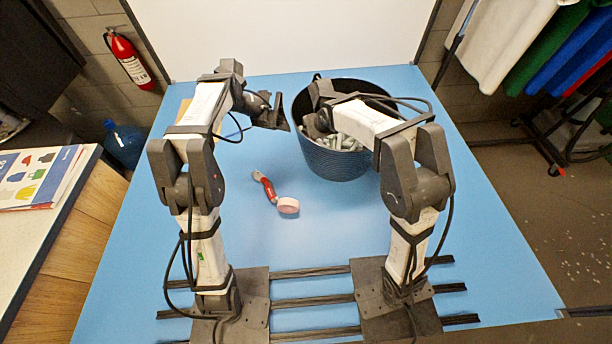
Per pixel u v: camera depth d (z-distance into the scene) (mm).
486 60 1073
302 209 769
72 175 707
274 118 622
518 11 898
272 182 833
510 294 609
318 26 1023
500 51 997
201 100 433
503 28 967
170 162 364
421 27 1060
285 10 961
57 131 1346
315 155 696
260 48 1084
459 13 1198
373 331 555
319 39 1071
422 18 1027
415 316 569
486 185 793
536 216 1557
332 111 481
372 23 1030
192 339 559
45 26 1142
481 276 636
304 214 759
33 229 614
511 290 614
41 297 605
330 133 681
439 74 1242
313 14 982
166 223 759
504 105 1921
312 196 795
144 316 613
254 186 826
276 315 604
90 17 1221
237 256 692
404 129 333
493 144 1915
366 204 771
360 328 564
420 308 578
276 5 943
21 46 1025
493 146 1903
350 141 837
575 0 722
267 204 785
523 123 2034
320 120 533
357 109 440
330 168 724
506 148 1887
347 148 855
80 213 733
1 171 700
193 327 573
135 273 675
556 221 1532
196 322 579
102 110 1727
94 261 770
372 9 983
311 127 680
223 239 723
